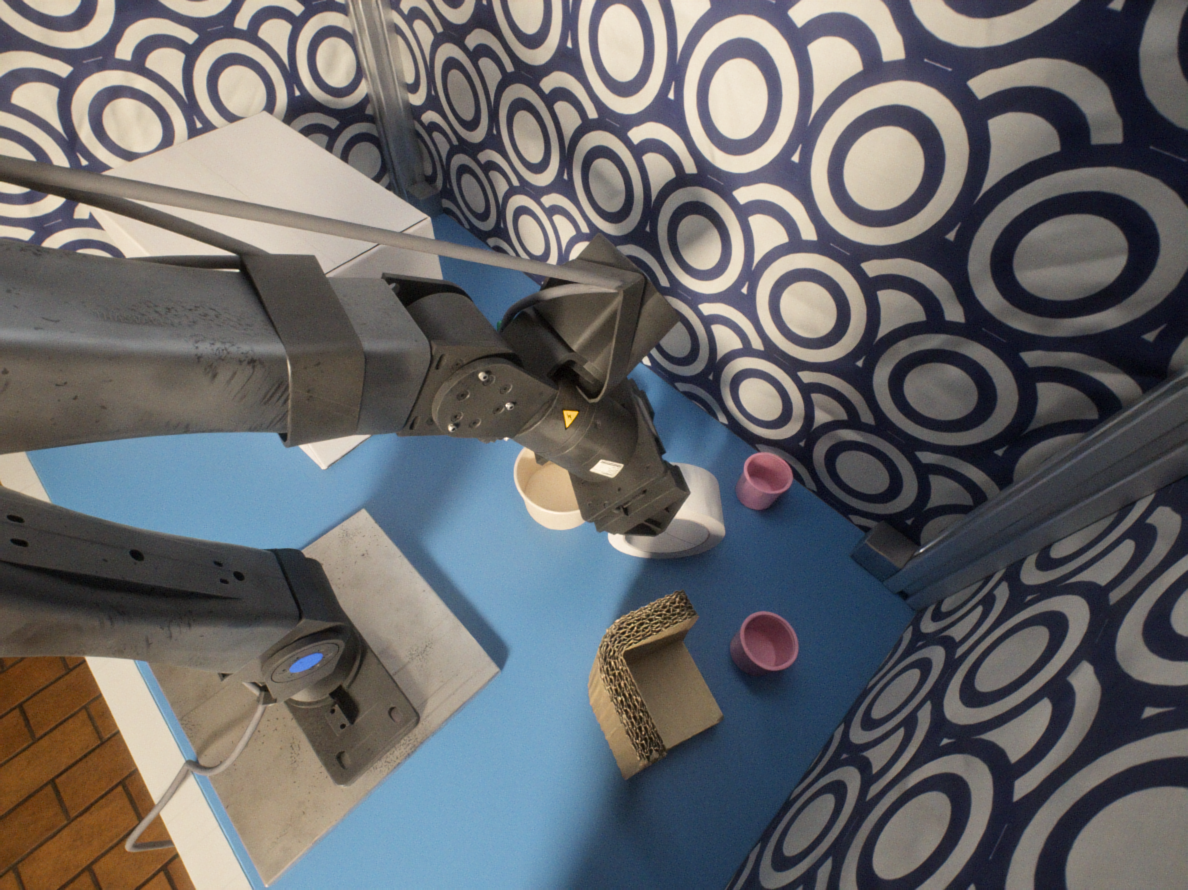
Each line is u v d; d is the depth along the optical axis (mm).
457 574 527
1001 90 297
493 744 450
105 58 531
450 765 440
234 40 591
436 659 470
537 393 285
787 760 452
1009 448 407
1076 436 369
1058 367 353
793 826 387
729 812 431
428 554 536
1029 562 394
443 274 758
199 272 199
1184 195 270
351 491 570
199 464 580
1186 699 191
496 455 602
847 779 372
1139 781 182
